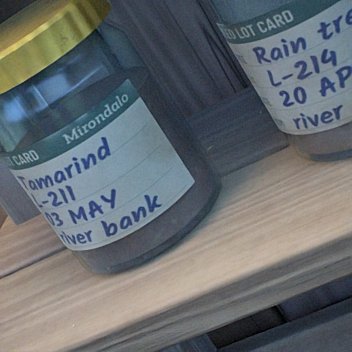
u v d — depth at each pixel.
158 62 0.613
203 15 0.594
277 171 0.467
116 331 0.429
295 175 0.452
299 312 0.691
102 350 0.435
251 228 0.433
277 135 0.501
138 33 0.606
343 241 0.389
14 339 0.474
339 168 0.434
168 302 0.419
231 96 0.589
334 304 0.654
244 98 0.574
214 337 0.715
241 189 0.472
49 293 0.497
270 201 0.444
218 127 0.558
